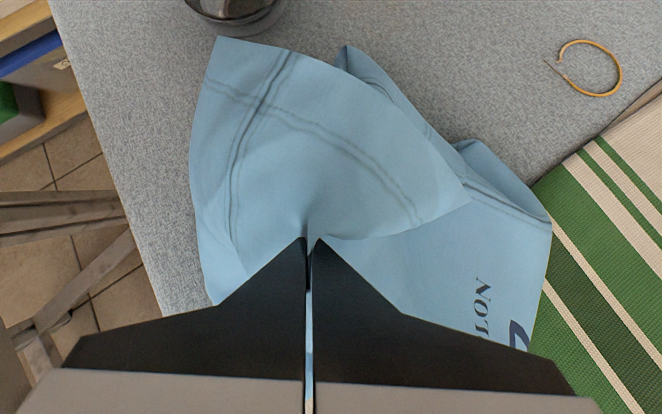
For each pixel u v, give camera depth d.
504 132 0.229
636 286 0.192
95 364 0.060
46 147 1.094
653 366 0.179
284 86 0.140
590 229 0.203
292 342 0.064
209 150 0.158
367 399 0.052
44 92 1.061
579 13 0.258
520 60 0.247
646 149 0.217
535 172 0.219
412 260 0.161
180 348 0.063
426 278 0.162
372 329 0.068
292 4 0.273
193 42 0.265
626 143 0.219
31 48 0.794
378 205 0.116
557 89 0.238
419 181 0.131
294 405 0.051
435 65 0.248
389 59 0.252
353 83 0.136
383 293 0.129
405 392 0.053
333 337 0.066
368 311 0.074
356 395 0.053
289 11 0.271
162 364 0.060
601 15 0.257
